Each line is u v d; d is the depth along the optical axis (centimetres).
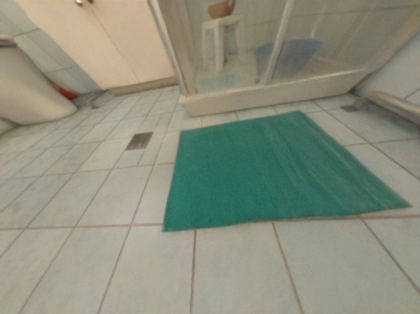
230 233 23.1
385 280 16.6
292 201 24.1
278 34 30.9
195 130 46.2
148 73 81.2
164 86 94.0
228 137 40.9
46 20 58.3
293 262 19.2
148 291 19.6
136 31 62.8
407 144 29.4
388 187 23.1
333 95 47.7
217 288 18.6
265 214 23.3
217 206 25.9
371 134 33.0
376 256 18.2
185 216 25.6
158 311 18.0
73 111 87.4
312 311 15.9
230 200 26.3
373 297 15.9
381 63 37.4
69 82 112.4
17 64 60.2
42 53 92.4
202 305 17.7
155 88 95.2
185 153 38.6
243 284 18.5
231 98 46.8
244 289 18.1
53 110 78.5
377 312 15.1
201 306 17.7
